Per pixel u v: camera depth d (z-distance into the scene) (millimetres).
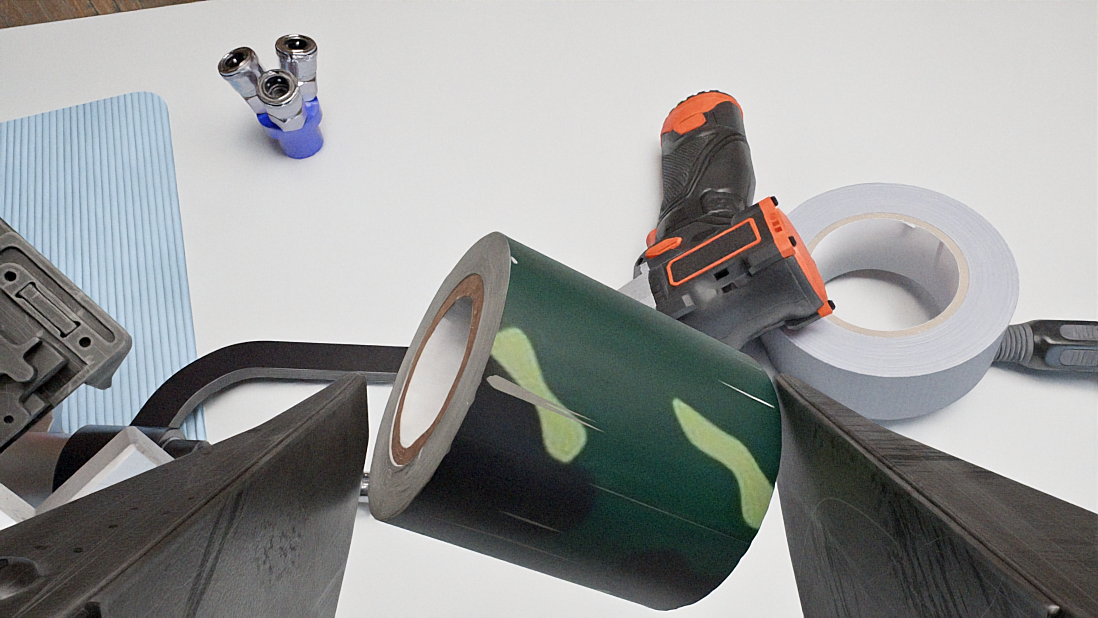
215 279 494
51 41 614
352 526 121
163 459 206
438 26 619
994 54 596
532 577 397
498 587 395
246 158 547
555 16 624
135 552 68
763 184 531
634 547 111
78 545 69
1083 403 444
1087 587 62
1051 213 516
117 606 63
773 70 589
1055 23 614
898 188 447
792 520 117
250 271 497
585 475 105
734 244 381
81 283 490
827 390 417
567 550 111
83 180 534
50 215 519
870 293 484
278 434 98
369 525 412
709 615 387
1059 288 485
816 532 107
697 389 114
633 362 110
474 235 511
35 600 60
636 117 565
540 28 616
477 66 594
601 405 105
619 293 123
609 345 109
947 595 74
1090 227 510
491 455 100
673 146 487
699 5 629
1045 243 503
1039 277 490
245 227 516
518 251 112
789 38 608
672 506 110
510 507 104
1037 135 552
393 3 634
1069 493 417
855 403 414
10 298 247
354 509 122
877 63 592
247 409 447
